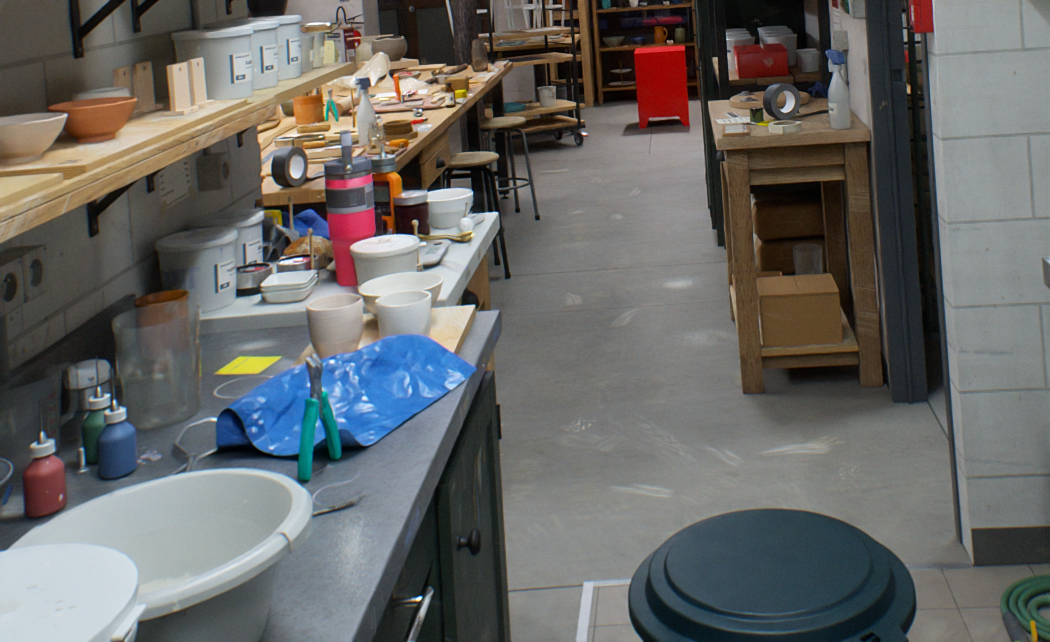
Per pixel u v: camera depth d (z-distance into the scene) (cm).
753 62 507.5
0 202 142.6
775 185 506.3
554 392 433.2
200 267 234.3
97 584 99.0
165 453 176.7
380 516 151.7
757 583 208.3
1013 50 299.9
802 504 341.0
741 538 223.0
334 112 553.6
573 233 656.4
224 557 136.5
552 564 319.0
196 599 115.6
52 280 205.5
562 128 914.2
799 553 216.8
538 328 503.5
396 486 159.3
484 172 597.8
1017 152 301.2
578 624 291.7
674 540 226.0
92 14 223.7
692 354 460.9
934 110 306.5
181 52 234.4
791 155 417.2
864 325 417.8
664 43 1147.9
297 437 175.3
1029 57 299.9
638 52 986.8
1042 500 305.8
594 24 1133.5
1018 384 304.3
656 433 392.9
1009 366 304.1
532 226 678.8
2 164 166.6
